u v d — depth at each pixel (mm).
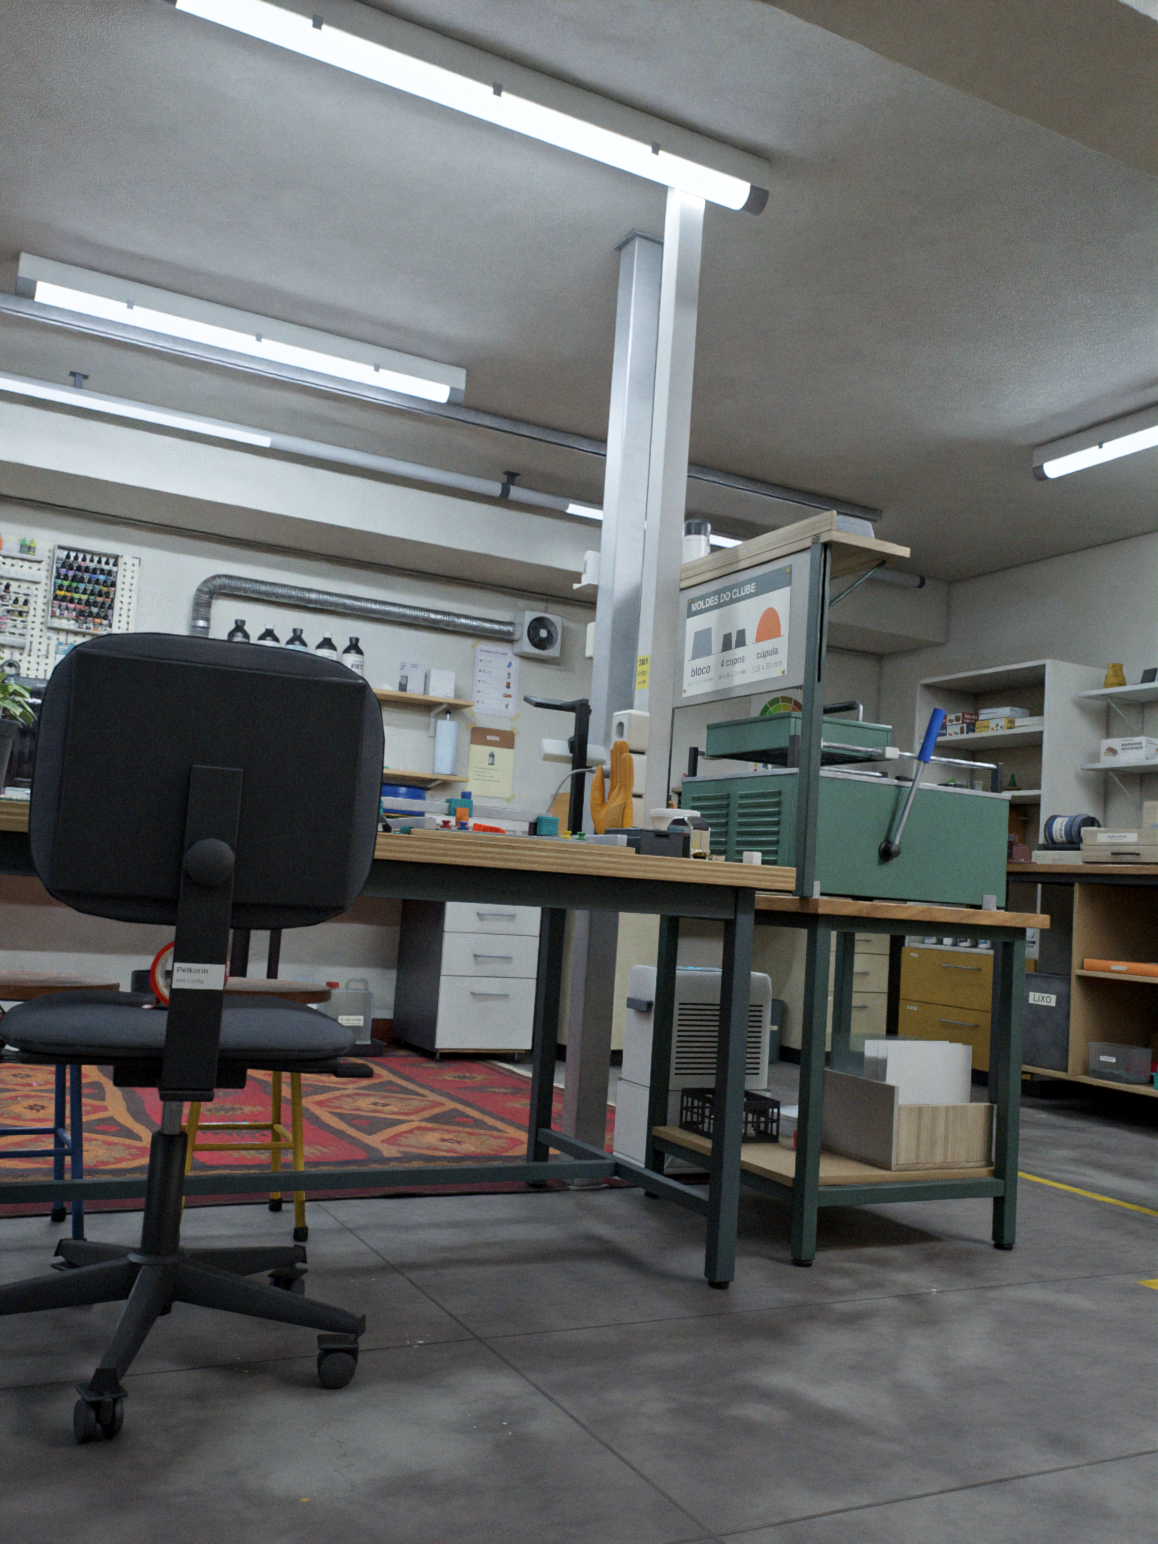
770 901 2676
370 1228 2589
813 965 2572
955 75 2218
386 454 5069
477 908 5103
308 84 2739
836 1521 1483
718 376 4103
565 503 5274
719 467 4957
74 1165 2307
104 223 3394
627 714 2732
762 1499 1524
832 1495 1548
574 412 4493
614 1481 1545
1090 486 4893
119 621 5079
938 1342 2131
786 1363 1983
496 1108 4047
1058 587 5807
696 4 2415
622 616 3186
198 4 2351
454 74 2558
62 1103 2483
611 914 3133
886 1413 1813
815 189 3005
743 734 2886
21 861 1845
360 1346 1933
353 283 3635
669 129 2780
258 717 1681
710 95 2683
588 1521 1442
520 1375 1860
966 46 2144
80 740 1611
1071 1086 5307
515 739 5834
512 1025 5148
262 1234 2494
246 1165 3044
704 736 6296
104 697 1619
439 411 4472
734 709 6384
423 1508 1446
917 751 5997
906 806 2752
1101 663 5555
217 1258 1933
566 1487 1521
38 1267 2205
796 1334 2121
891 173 2920
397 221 3278
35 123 2956
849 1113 2822
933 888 2818
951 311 3561
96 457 4606
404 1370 1849
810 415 4375
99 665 1617
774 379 4098
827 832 2694
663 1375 1898
